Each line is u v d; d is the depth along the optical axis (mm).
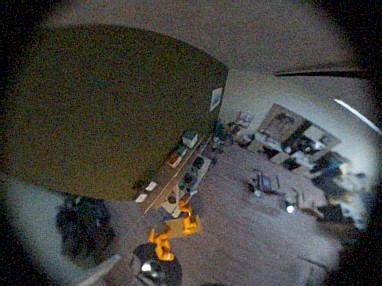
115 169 408
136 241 1057
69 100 113
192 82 706
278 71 553
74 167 185
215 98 1620
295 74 305
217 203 1727
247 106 2052
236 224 1292
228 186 2002
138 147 528
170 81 491
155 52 282
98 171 304
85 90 148
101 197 340
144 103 421
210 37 280
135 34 155
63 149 135
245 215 1392
